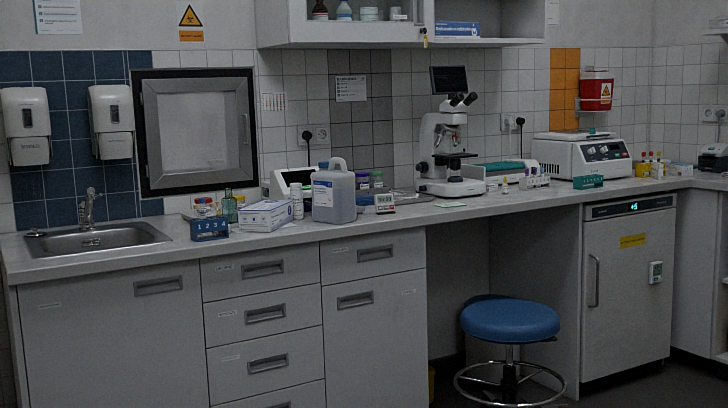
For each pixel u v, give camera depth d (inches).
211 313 86.64
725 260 123.11
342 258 94.47
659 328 126.92
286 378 92.76
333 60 114.80
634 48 147.33
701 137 142.14
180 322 84.91
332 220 93.43
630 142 150.38
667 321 127.74
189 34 103.51
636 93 149.34
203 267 85.40
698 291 126.08
